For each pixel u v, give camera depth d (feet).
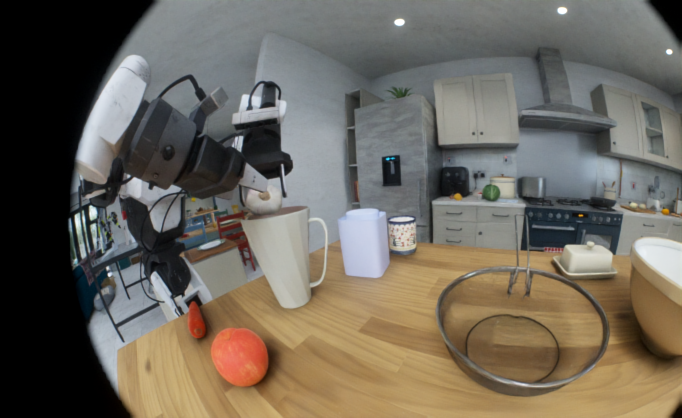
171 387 0.250
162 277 1.018
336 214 6.602
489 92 4.988
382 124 5.442
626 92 2.625
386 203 6.026
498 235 5.191
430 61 6.093
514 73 5.173
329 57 5.188
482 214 5.237
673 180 2.582
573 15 1.776
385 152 5.628
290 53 3.826
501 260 1.681
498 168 6.414
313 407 0.498
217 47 2.461
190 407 0.236
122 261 4.577
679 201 2.124
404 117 5.119
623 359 0.379
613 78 3.195
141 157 0.211
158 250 0.999
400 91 5.916
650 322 0.309
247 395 0.459
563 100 4.187
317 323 1.008
